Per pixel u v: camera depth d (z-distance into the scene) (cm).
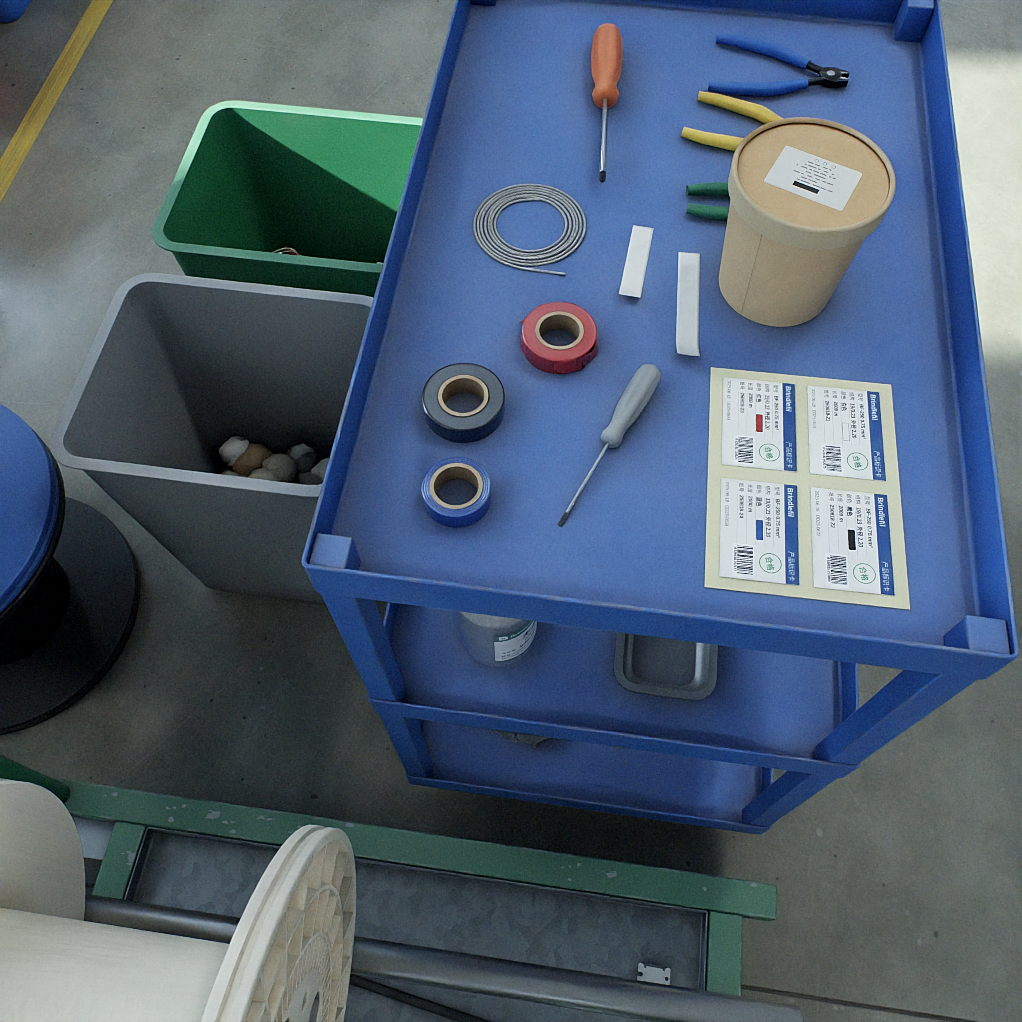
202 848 115.9
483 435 69.2
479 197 81.6
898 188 82.0
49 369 167.4
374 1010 107.4
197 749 134.9
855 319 75.0
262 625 144.0
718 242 79.0
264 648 142.2
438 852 113.1
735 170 66.5
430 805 131.1
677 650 93.1
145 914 92.6
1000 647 58.0
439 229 79.8
